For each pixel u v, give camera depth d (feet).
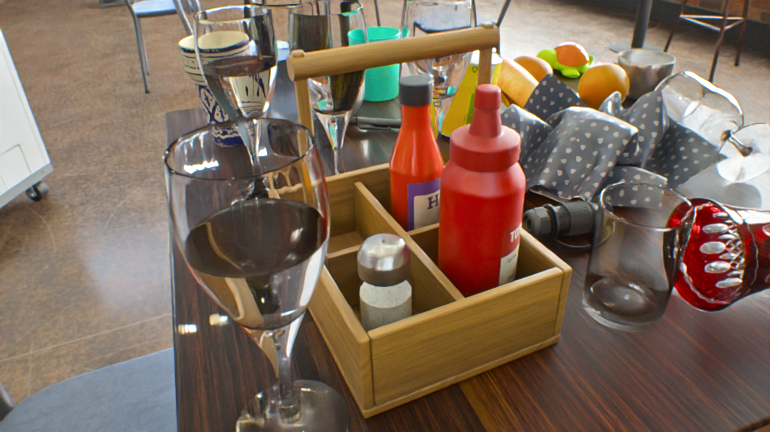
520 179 1.205
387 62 1.176
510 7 16.323
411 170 1.498
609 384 1.261
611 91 2.501
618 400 1.222
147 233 6.502
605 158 1.840
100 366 4.731
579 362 1.320
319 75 1.131
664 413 1.187
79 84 11.461
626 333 1.396
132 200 7.186
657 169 2.112
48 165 7.207
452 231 1.254
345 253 1.392
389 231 1.501
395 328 1.111
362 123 2.518
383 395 1.188
